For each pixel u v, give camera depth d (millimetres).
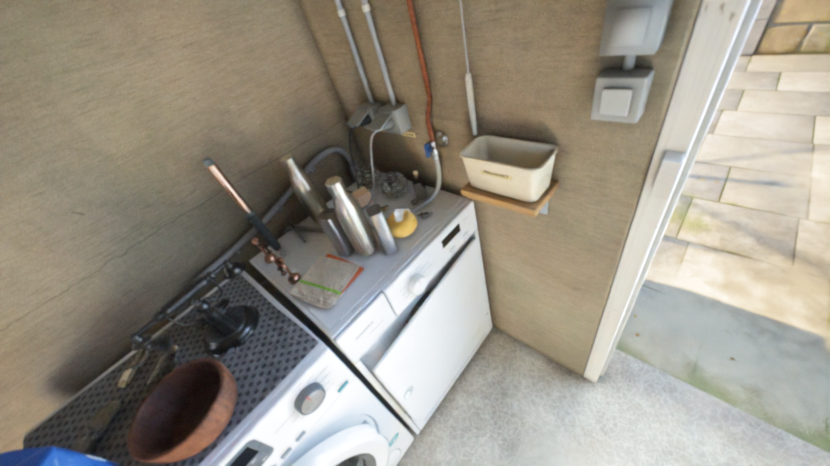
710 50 448
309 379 695
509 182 706
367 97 1032
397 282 824
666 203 627
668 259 1606
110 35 695
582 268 891
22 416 791
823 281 1355
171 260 923
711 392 1165
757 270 1457
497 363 1426
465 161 753
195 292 677
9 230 678
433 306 966
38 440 711
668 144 558
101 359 875
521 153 749
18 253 698
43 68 642
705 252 1586
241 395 673
